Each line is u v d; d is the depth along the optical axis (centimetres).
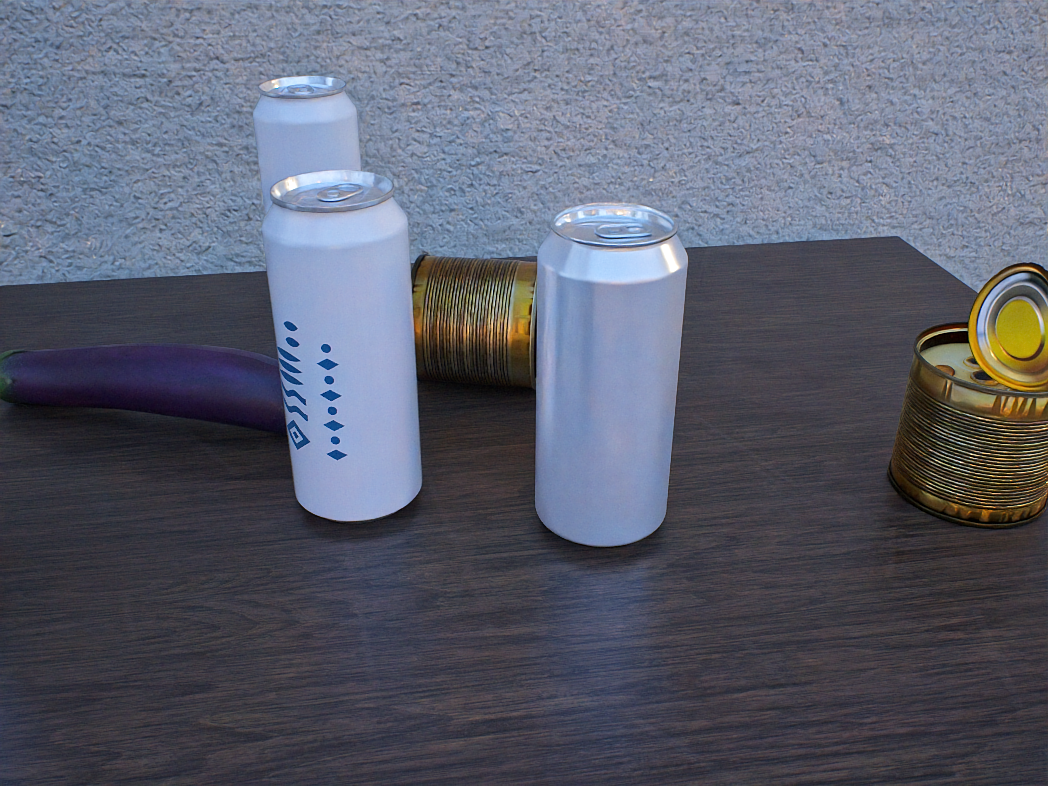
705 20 81.9
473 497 53.0
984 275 97.2
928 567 47.9
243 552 48.9
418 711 40.0
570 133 84.8
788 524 50.9
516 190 86.5
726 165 88.1
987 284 47.2
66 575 47.3
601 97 83.7
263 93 62.5
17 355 60.1
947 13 84.5
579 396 44.5
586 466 46.1
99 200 81.8
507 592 46.3
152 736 38.9
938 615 45.0
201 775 37.2
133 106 78.8
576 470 46.4
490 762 37.8
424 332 59.5
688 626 44.3
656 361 44.0
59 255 83.5
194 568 47.8
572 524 47.9
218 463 55.8
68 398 58.8
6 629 44.1
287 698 40.6
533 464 55.8
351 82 80.3
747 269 81.1
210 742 38.6
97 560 48.3
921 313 73.6
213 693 40.8
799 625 44.4
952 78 87.3
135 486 53.9
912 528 50.6
